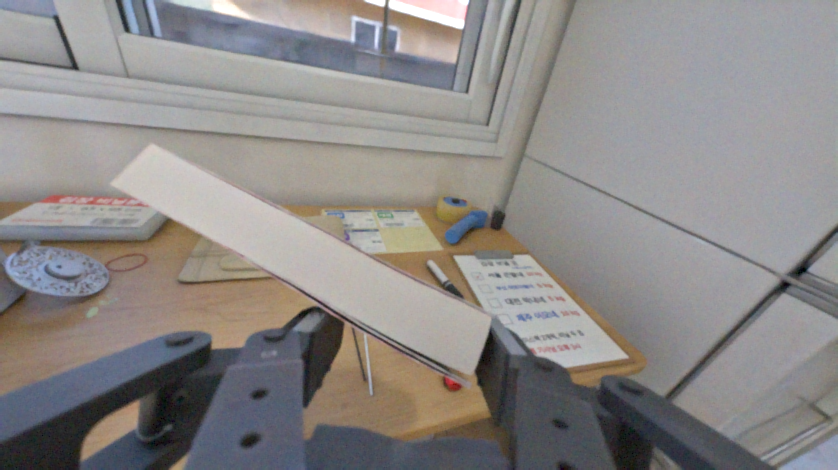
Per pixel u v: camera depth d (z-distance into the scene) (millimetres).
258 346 66
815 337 375
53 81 519
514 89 790
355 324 97
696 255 488
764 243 415
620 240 609
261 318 422
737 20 438
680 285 510
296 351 65
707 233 474
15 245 471
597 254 659
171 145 620
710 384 475
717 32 459
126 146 597
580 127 695
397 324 91
